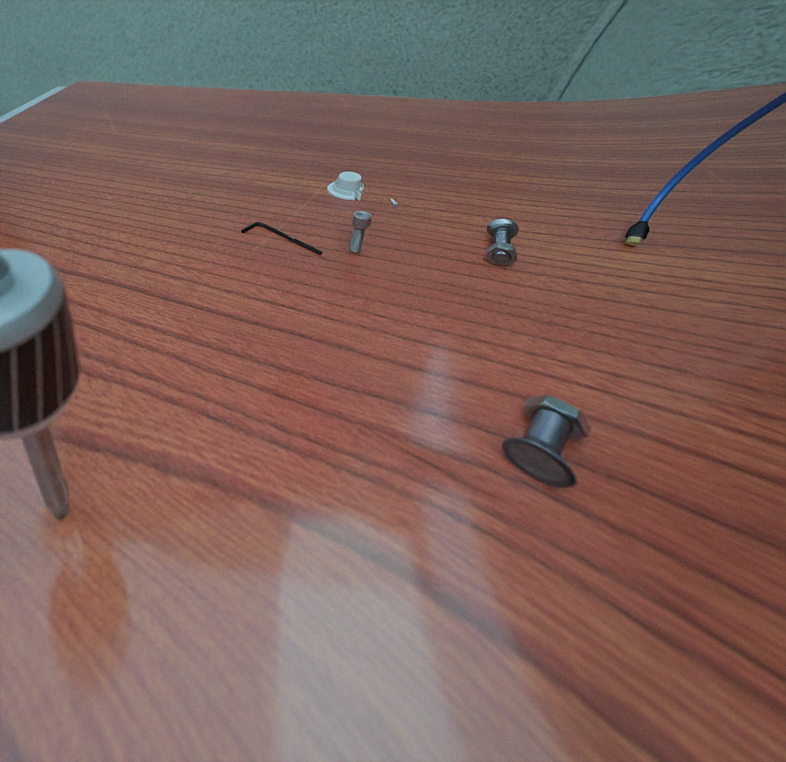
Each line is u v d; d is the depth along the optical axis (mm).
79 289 495
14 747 235
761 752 254
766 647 276
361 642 250
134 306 467
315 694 238
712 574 291
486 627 259
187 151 783
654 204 515
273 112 912
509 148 712
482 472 314
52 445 265
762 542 306
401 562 274
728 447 342
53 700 241
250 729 232
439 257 503
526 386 366
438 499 301
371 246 527
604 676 256
